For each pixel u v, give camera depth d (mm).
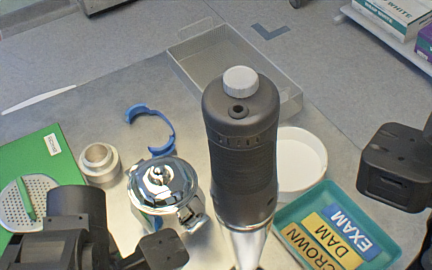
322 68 2087
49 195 417
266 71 892
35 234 329
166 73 935
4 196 694
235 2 2660
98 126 837
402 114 1757
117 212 673
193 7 2683
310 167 679
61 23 2752
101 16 2751
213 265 574
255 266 464
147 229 596
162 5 2751
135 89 908
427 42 1797
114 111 865
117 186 716
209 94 330
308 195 622
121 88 917
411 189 212
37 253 309
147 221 582
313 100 1930
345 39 2228
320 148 684
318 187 627
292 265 552
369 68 2025
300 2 2454
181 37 2462
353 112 1827
